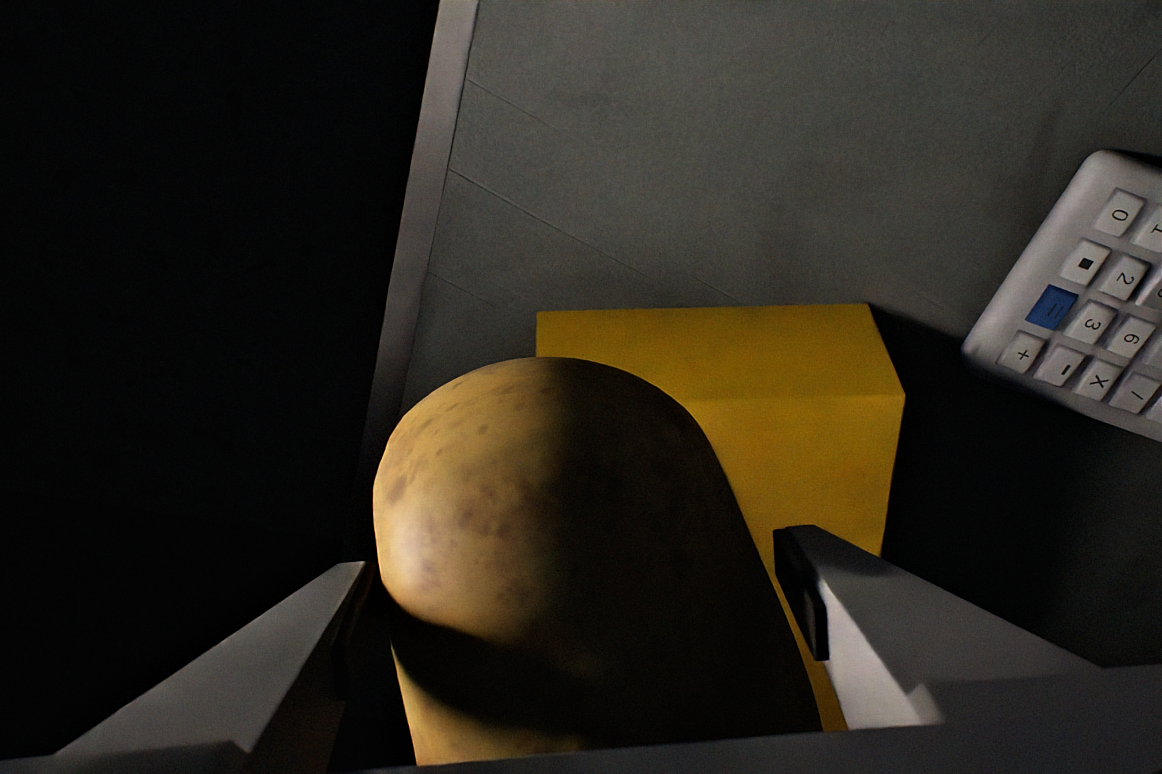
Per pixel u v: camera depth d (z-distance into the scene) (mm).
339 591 185
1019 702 120
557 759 106
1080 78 462
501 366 205
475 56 450
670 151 473
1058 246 486
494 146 469
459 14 441
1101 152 475
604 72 455
